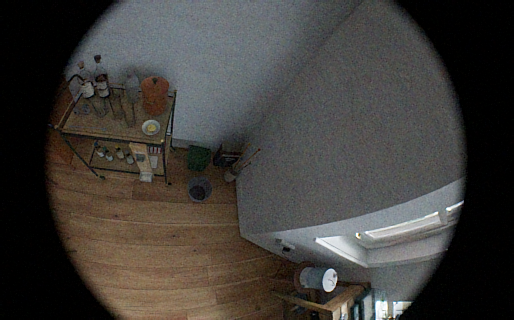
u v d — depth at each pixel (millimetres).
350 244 937
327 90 753
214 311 1007
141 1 409
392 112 454
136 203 1143
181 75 871
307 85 894
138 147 705
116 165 952
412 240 706
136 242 1003
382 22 429
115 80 749
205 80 944
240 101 1165
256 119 1384
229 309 1069
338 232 700
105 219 937
